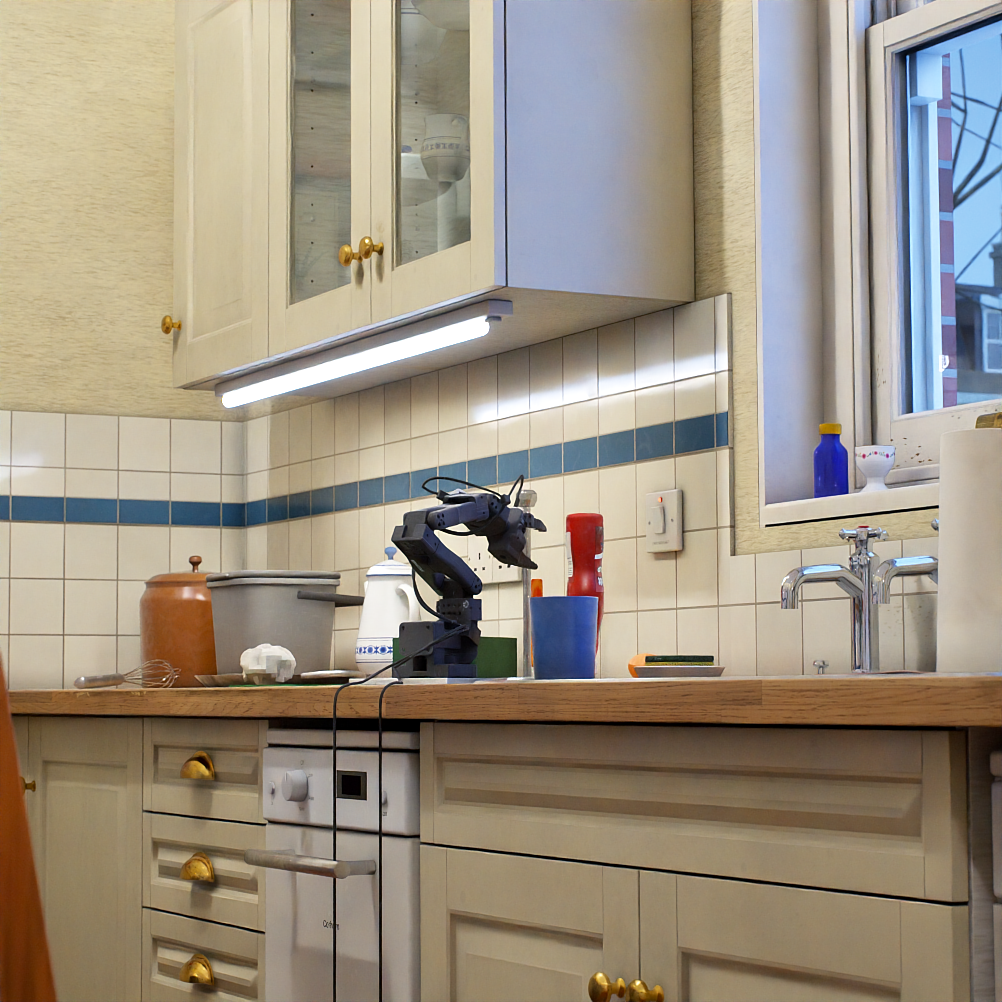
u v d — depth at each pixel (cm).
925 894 205.8
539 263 338.2
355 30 378.4
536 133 339.5
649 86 348.6
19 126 482.1
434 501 419.9
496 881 273.3
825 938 218.1
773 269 336.2
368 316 370.7
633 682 240.9
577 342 377.9
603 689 246.0
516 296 343.8
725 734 233.4
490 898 274.4
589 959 255.6
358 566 446.5
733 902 231.3
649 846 244.9
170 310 493.9
